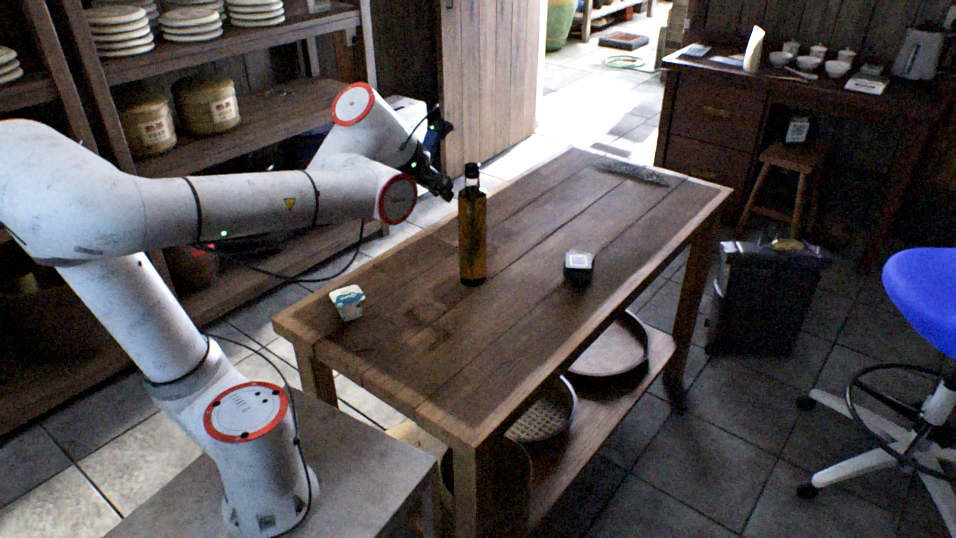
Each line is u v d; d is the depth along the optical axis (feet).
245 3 7.055
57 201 2.029
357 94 3.248
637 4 23.255
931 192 9.329
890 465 5.824
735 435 6.600
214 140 7.311
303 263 8.801
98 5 6.528
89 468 6.232
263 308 8.395
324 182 2.744
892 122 8.080
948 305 4.795
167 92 7.967
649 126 13.891
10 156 2.152
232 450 2.836
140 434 6.593
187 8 6.990
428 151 3.722
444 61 10.311
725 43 10.146
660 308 8.401
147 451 6.408
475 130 11.664
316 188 2.691
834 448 6.444
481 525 3.976
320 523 3.239
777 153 9.116
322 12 7.887
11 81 5.530
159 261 7.055
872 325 8.108
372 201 2.951
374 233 10.032
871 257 8.870
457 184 11.493
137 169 6.651
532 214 5.575
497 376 3.863
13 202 2.049
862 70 8.813
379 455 3.601
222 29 7.165
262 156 8.507
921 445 5.816
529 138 13.317
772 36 9.831
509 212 5.600
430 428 3.612
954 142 8.951
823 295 8.651
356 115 3.191
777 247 6.828
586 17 19.365
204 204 2.305
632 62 17.977
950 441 5.560
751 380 7.269
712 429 6.658
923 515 5.802
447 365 3.944
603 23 21.147
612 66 17.423
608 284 4.678
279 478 3.030
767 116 9.011
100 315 2.679
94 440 6.524
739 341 7.512
